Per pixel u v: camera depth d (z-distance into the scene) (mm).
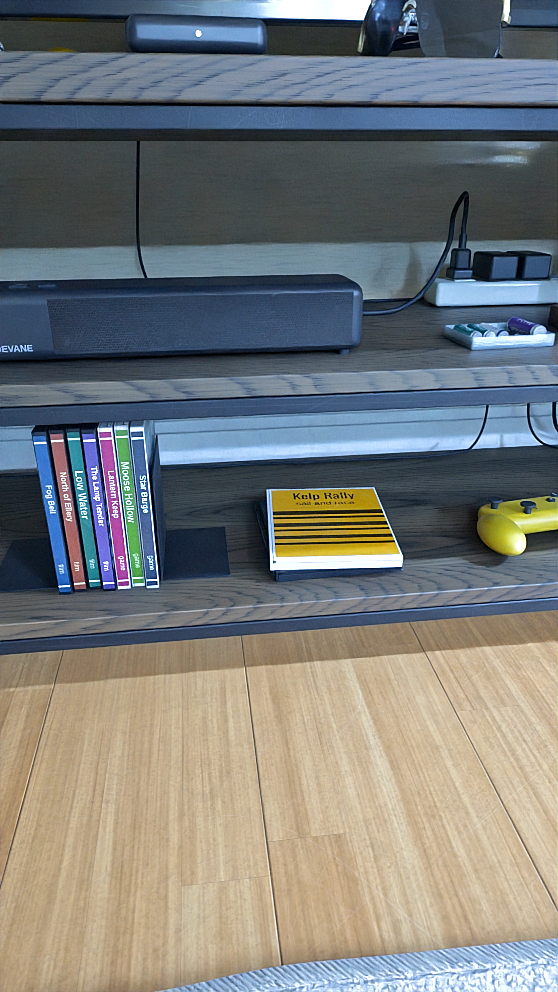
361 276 951
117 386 529
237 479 910
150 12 585
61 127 449
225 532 767
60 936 437
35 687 656
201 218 893
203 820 517
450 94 463
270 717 617
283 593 653
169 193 875
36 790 544
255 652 704
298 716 618
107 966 420
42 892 465
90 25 788
